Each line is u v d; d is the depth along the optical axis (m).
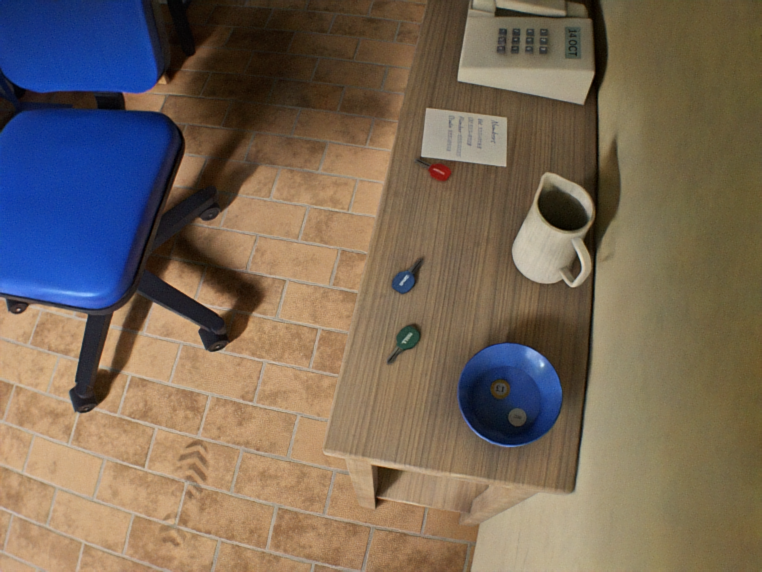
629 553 0.479
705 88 0.484
